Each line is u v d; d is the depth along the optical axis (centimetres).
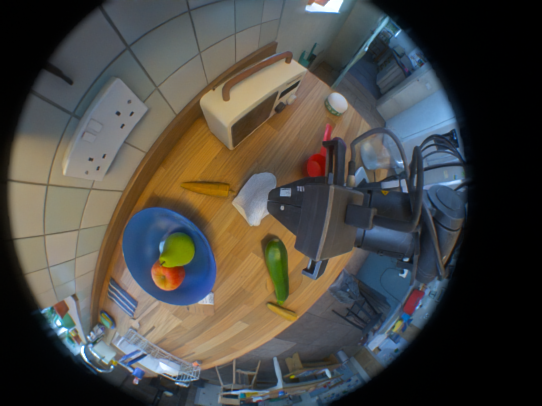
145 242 30.4
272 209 19.0
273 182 24.9
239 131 26.5
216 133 30.3
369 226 5.1
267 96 21.8
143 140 24.7
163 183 34.1
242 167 34.3
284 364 110.5
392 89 85.5
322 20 30.2
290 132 34.7
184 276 28.0
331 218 6.3
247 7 12.4
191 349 31.0
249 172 34.2
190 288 28.3
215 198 33.9
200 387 80.4
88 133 10.2
